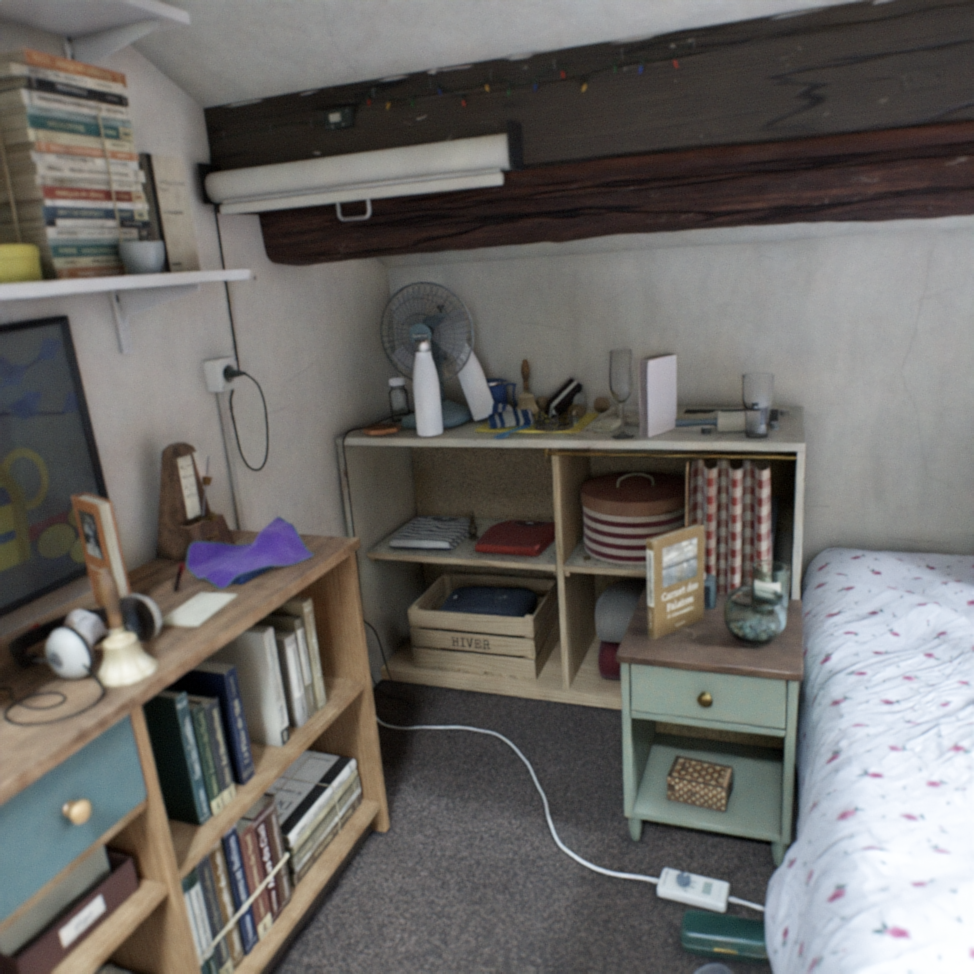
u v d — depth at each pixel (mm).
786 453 2274
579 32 1407
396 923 1591
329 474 2266
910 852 1137
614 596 2353
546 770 2032
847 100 1322
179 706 1254
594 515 2211
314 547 1621
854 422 2203
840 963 993
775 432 1949
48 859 984
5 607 1316
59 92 1215
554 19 1379
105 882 1127
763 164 1533
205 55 1551
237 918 1411
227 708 1370
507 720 2265
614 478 2360
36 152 1192
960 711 1470
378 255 1873
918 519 2217
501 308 2457
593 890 1637
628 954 1481
